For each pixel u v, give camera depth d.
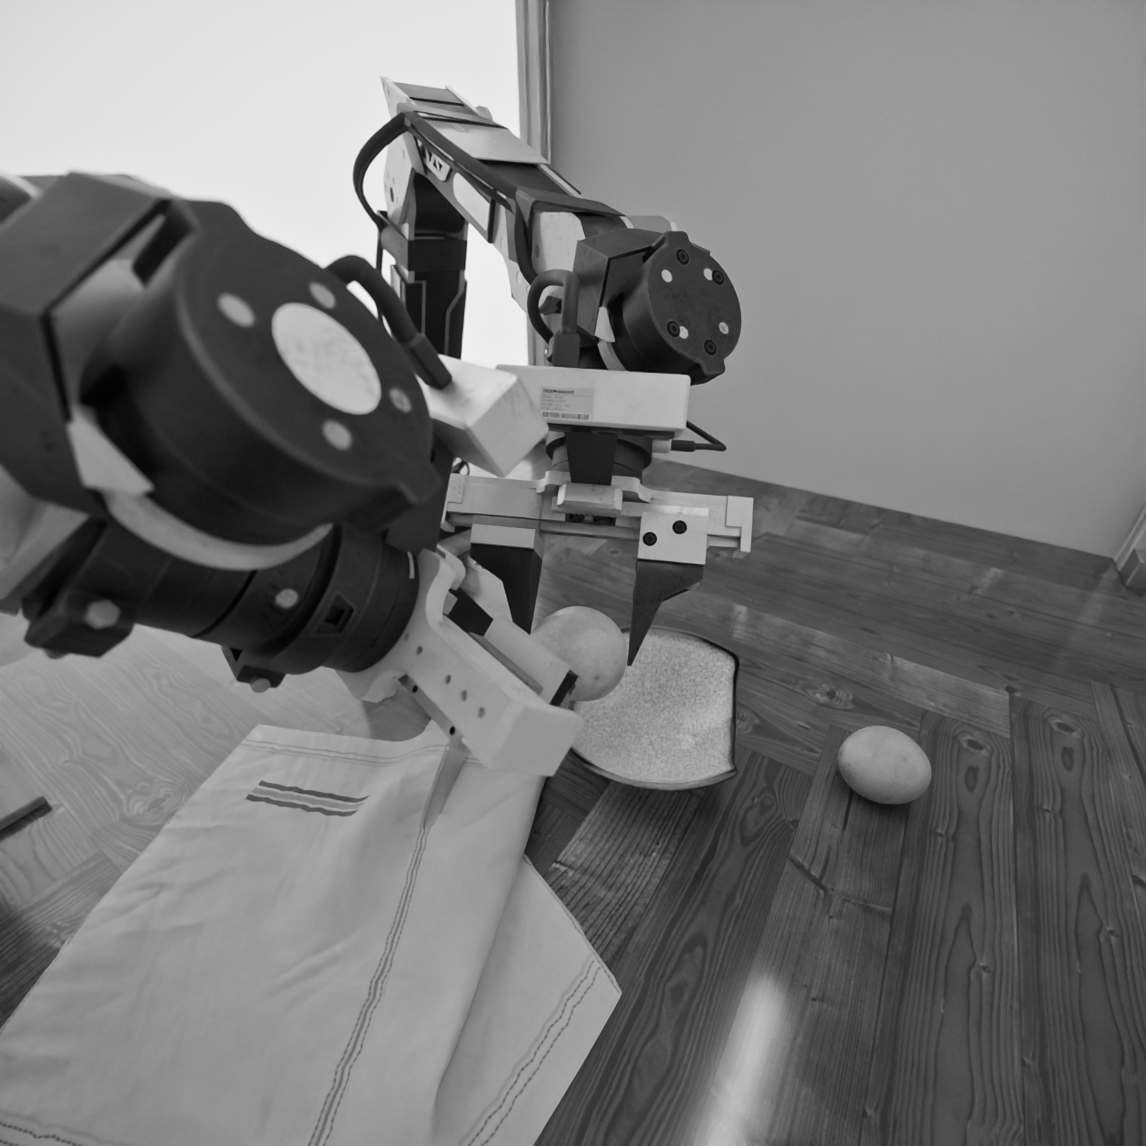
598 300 0.286
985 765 0.436
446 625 0.211
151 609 0.149
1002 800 0.409
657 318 0.265
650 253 0.284
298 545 0.144
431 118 0.402
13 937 0.324
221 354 0.099
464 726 0.170
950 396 0.739
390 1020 0.288
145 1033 0.284
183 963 0.312
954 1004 0.301
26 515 0.141
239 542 0.130
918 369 0.746
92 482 0.109
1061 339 0.657
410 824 0.375
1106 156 0.578
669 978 0.310
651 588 0.312
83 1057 0.276
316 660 0.182
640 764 0.419
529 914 0.336
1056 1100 0.268
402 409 0.139
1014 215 0.634
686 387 0.247
